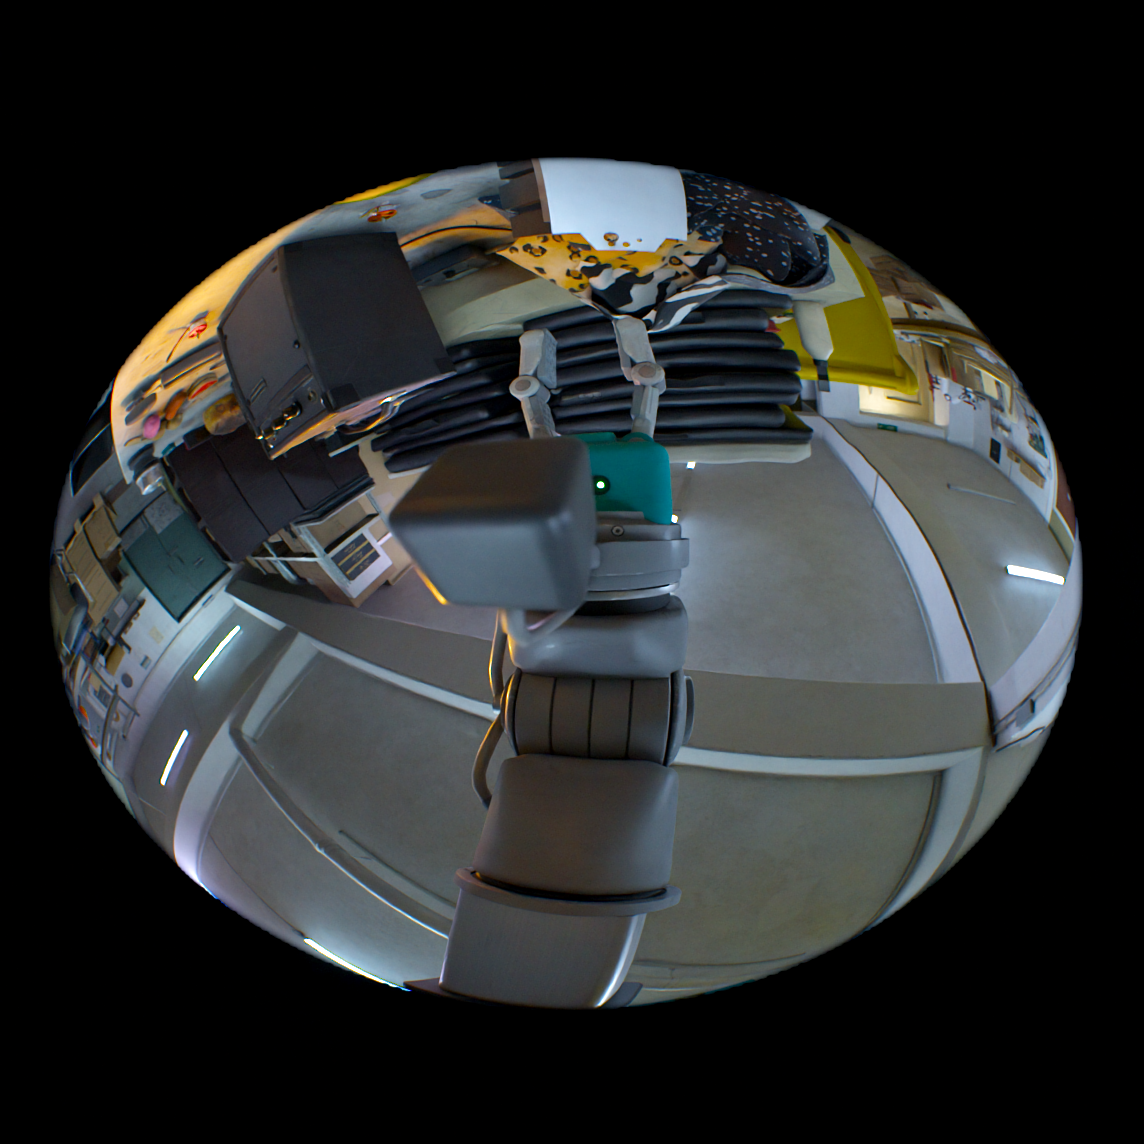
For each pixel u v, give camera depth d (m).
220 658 3.039
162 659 2.784
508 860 0.077
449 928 0.553
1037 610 0.630
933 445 2.567
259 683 1.959
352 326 0.182
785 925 0.409
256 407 0.240
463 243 0.240
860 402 3.952
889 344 0.728
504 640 0.162
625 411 0.649
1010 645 0.630
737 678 1.166
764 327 0.380
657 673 0.127
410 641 1.801
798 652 1.555
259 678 1.965
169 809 0.726
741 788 1.104
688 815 1.074
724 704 1.098
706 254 0.180
